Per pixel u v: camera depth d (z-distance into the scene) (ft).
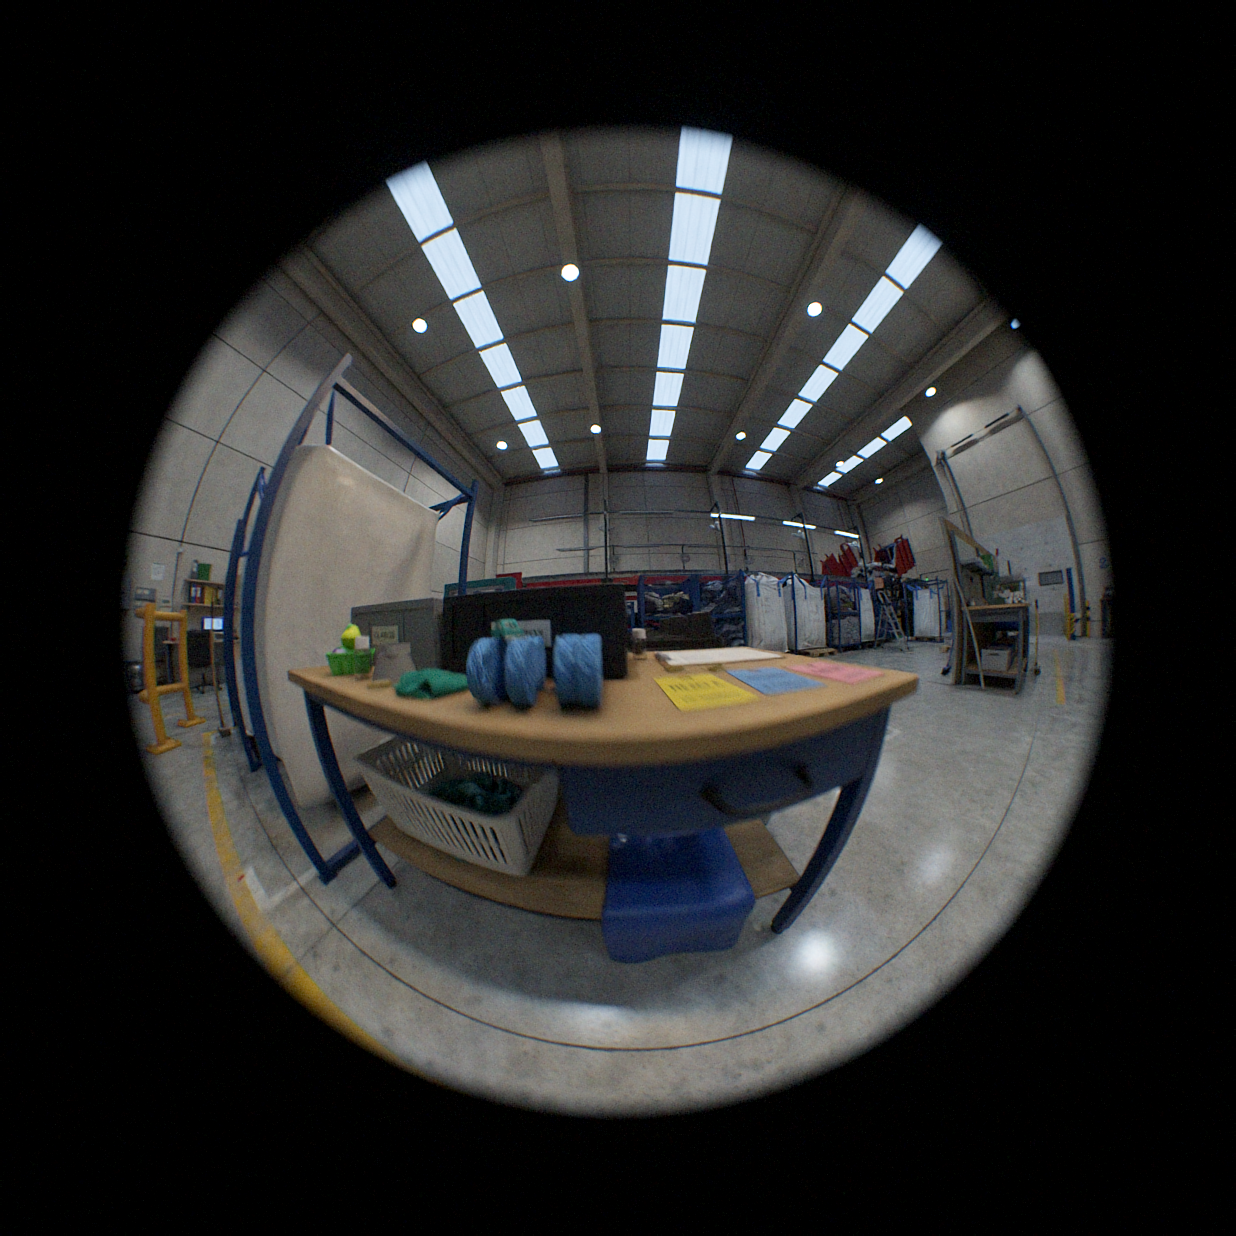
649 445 30.347
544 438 27.341
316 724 0.751
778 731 0.539
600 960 0.601
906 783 1.327
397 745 1.489
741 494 34.328
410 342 6.980
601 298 8.119
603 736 0.564
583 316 8.770
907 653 8.068
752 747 0.541
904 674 0.574
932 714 2.291
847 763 0.604
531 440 27.305
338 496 1.390
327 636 1.509
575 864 1.202
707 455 31.559
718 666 1.333
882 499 24.475
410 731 0.579
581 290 6.381
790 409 18.220
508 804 1.711
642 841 1.390
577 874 1.103
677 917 0.694
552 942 0.729
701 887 0.885
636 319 10.148
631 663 1.769
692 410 21.717
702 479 34.640
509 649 0.739
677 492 34.716
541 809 1.465
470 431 22.381
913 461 14.527
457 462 23.443
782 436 23.653
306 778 0.826
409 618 1.301
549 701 0.859
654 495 34.829
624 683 1.143
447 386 14.080
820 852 0.656
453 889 1.004
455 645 1.310
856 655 10.671
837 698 0.575
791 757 0.620
